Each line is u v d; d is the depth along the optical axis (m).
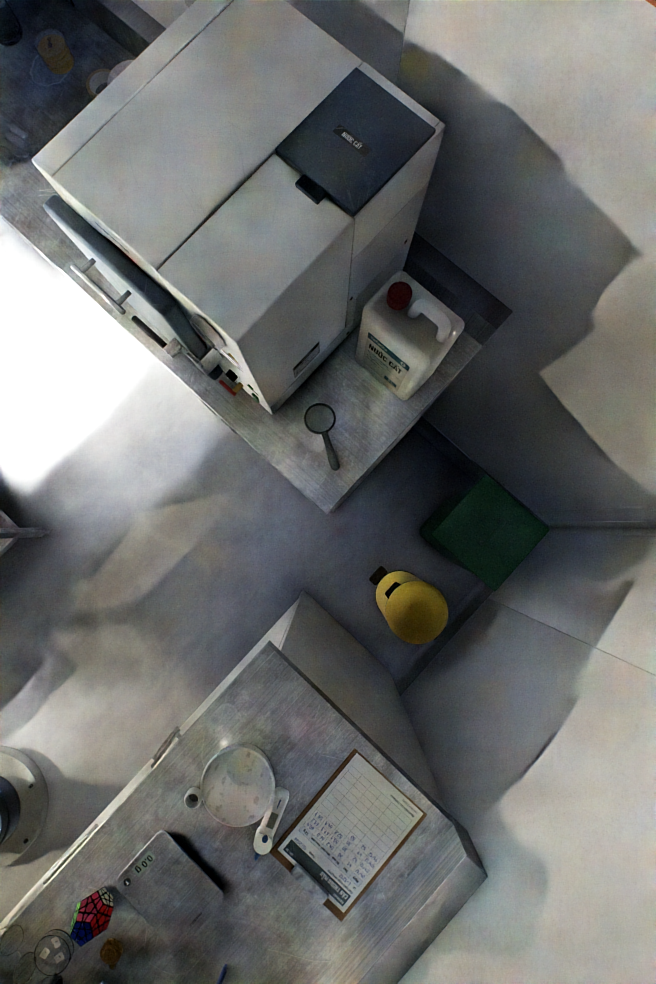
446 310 0.730
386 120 0.579
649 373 0.764
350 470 0.944
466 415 1.445
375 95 0.583
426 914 0.777
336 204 0.579
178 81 0.605
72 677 1.808
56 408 1.931
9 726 1.796
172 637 1.812
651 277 0.627
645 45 0.443
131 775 1.761
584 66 0.492
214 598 1.823
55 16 1.084
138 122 0.600
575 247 0.676
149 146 0.596
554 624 1.193
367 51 0.670
